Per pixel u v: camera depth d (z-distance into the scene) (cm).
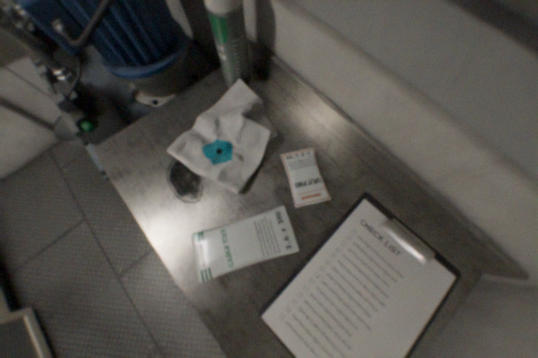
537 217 21.9
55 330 101.8
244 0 36.4
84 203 123.2
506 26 13.3
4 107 99.5
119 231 117.8
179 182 37.6
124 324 102.8
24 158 129.6
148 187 37.4
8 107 102.1
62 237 116.8
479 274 32.4
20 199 124.4
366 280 31.9
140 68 46.2
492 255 28.6
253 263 32.2
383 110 29.1
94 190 125.9
